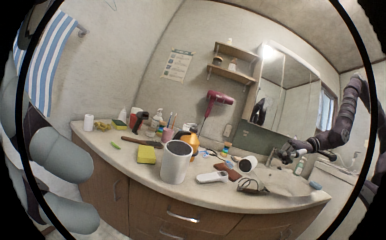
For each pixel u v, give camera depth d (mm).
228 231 242
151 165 328
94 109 441
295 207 208
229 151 736
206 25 764
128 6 342
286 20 607
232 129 752
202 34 767
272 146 712
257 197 283
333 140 152
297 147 226
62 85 217
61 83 209
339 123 142
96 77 395
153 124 683
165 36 794
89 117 314
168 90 790
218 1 738
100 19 252
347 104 125
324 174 419
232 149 734
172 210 258
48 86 127
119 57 496
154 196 263
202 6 766
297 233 201
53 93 180
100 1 185
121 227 286
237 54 695
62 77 206
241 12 734
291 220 216
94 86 401
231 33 747
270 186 555
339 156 457
